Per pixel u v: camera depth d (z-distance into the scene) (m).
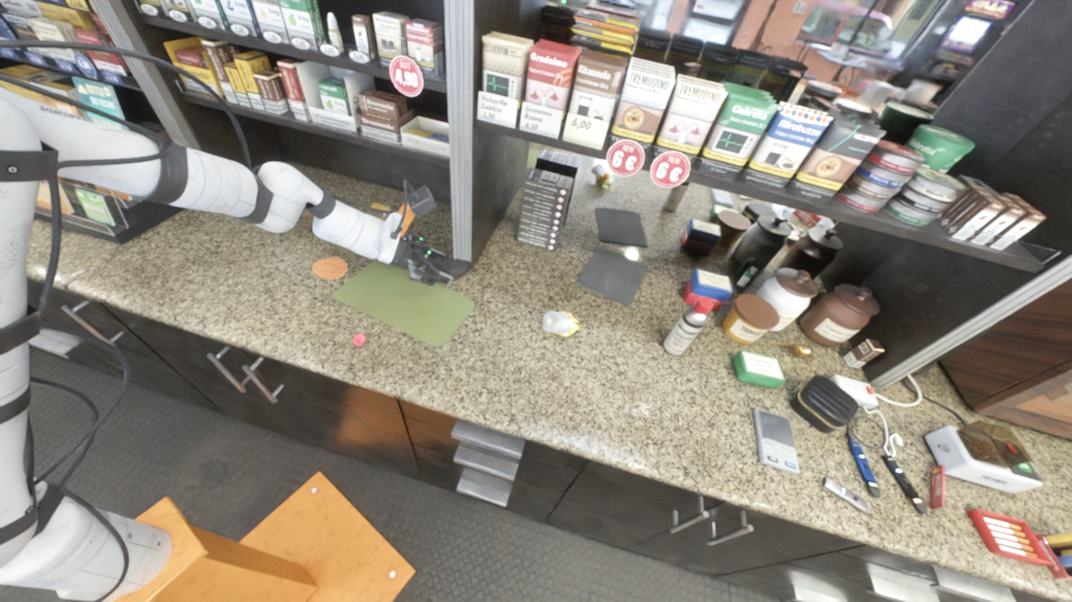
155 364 1.101
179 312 0.781
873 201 0.647
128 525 0.517
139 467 1.258
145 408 1.394
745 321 0.899
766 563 0.962
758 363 0.860
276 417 1.167
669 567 1.280
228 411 1.277
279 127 1.162
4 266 0.277
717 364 0.893
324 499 1.265
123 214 0.899
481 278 0.984
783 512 0.672
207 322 0.774
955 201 0.660
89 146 0.333
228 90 0.856
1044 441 0.869
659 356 0.885
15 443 0.337
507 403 0.745
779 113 0.595
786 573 0.980
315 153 1.199
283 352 0.752
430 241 1.060
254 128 1.095
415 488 1.341
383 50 0.703
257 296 0.840
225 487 1.256
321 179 1.199
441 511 1.302
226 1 0.710
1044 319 0.798
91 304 0.882
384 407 0.859
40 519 0.412
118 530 0.495
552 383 0.792
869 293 0.889
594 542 1.302
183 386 1.195
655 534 1.022
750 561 0.983
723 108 0.626
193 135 0.946
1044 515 0.735
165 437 1.335
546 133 0.695
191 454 1.310
